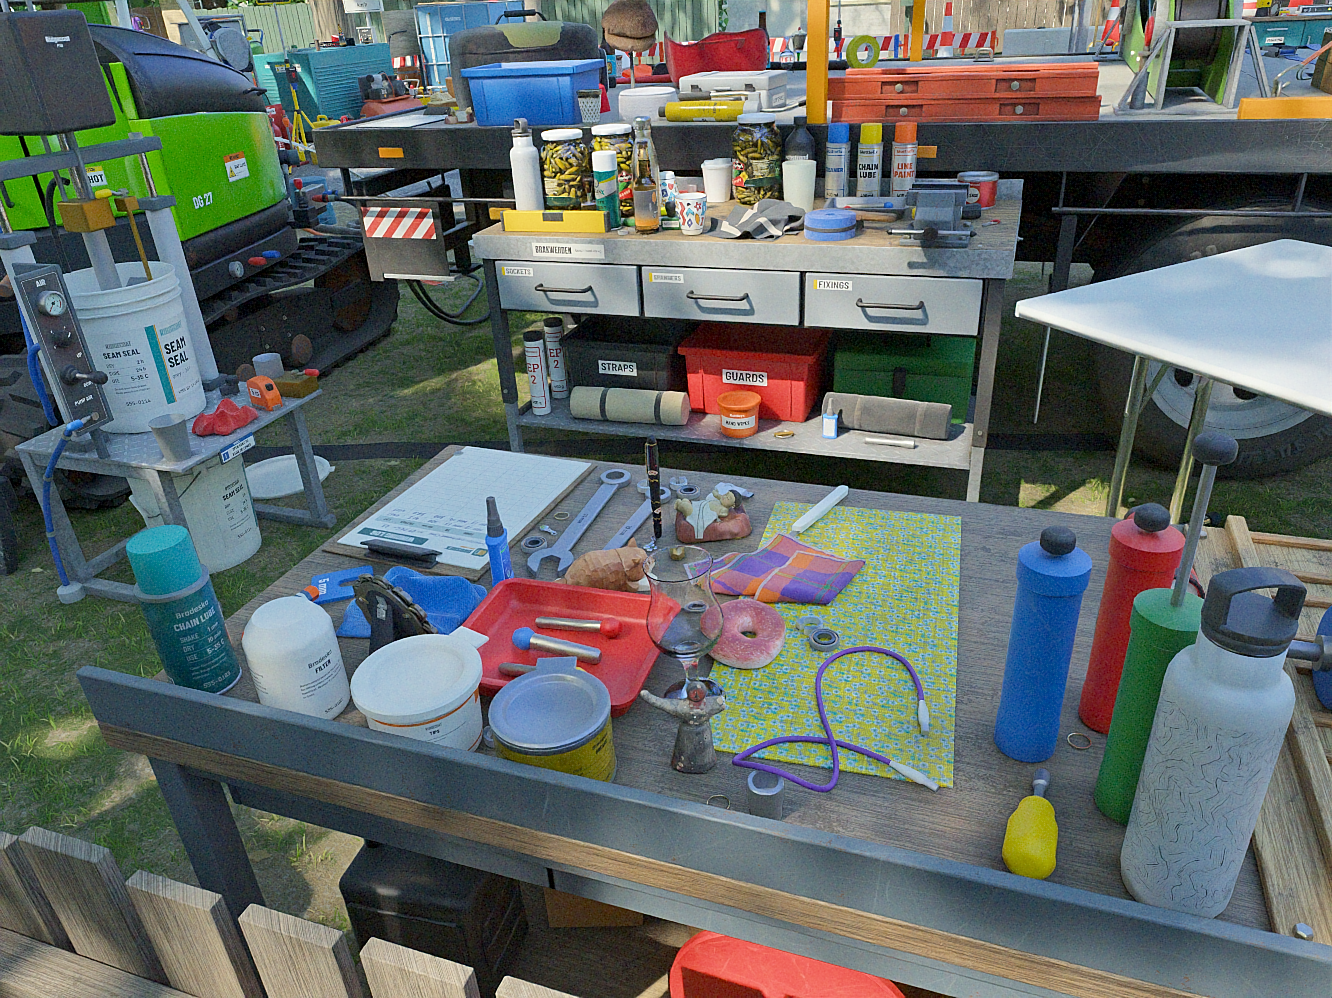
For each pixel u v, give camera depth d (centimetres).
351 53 1002.9
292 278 373.6
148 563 87.1
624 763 83.8
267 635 85.5
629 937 130.5
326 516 280.4
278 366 256.3
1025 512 119.0
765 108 296.2
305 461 270.0
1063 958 64.6
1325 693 82.6
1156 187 309.5
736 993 103.1
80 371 210.4
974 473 236.2
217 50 639.3
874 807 77.9
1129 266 262.2
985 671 92.3
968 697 89.1
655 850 73.6
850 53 416.9
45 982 85.1
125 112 292.4
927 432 246.5
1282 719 58.1
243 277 341.8
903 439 245.0
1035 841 68.8
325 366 393.6
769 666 94.4
